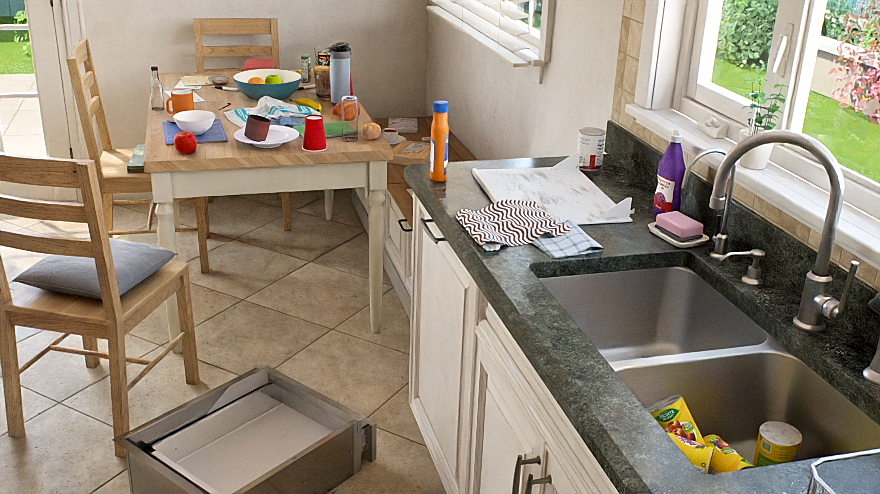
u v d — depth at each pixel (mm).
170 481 2453
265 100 3631
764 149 2053
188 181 3140
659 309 2171
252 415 2920
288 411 2980
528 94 3464
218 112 3616
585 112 2972
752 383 1802
